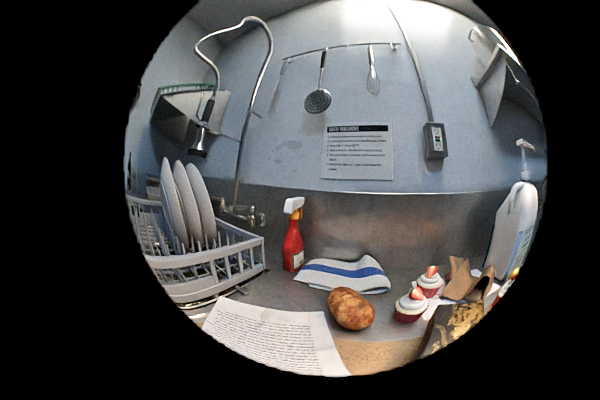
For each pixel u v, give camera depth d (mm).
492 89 311
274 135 612
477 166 389
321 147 547
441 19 508
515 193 172
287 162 573
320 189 522
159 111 441
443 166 429
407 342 84
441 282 209
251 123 666
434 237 373
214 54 1079
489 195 333
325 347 98
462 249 332
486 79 329
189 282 103
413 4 584
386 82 528
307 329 141
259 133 638
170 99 364
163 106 424
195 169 302
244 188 575
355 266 367
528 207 107
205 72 1057
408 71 512
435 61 487
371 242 423
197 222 244
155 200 278
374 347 92
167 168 203
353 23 643
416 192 442
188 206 240
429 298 200
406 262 381
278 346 81
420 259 370
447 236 360
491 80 297
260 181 593
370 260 358
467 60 440
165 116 616
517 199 166
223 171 673
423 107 477
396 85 516
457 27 469
